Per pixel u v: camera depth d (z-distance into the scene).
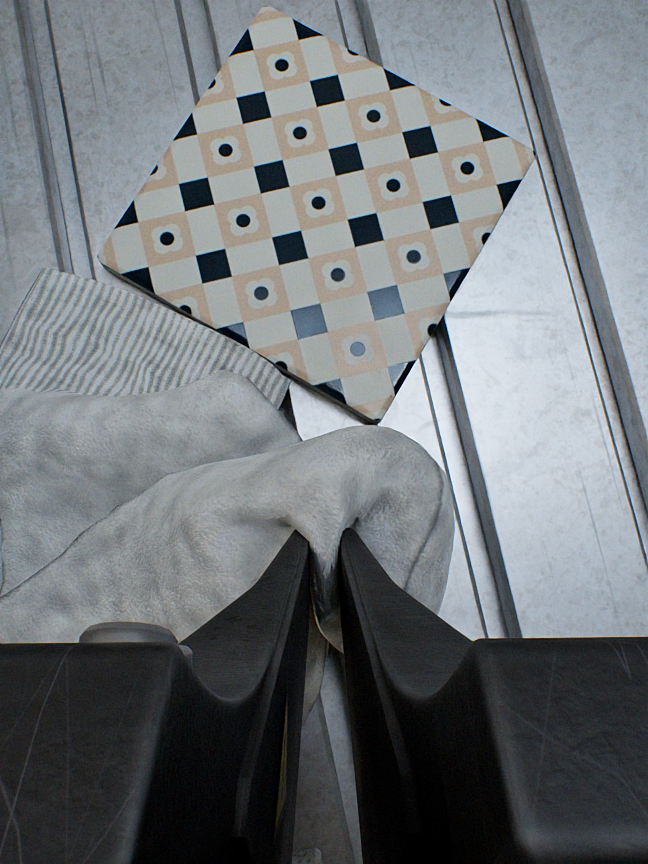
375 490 0.144
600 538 0.221
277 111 0.230
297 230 0.224
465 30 0.244
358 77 0.232
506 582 0.219
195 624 0.160
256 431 0.194
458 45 0.244
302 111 0.230
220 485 0.152
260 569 0.152
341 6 0.258
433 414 0.226
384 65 0.242
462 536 0.221
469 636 0.216
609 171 0.238
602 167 0.238
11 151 0.236
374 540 0.151
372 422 0.221
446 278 0.223
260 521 0.147
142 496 0.184
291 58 0.233
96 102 0.239
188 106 0.239
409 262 0.223
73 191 0.247
